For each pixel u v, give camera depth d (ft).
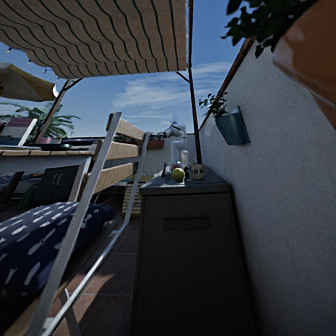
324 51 0.413
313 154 0.718
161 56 6.381
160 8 4.331
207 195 2.038
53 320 0.595
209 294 1.463
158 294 1.485
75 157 2.276
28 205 5.156
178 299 1.455
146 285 1.532
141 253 1.700
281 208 0.992
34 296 0.685
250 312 1.366
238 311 1.376
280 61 0.616
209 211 1.921
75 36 5.051
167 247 1.722
